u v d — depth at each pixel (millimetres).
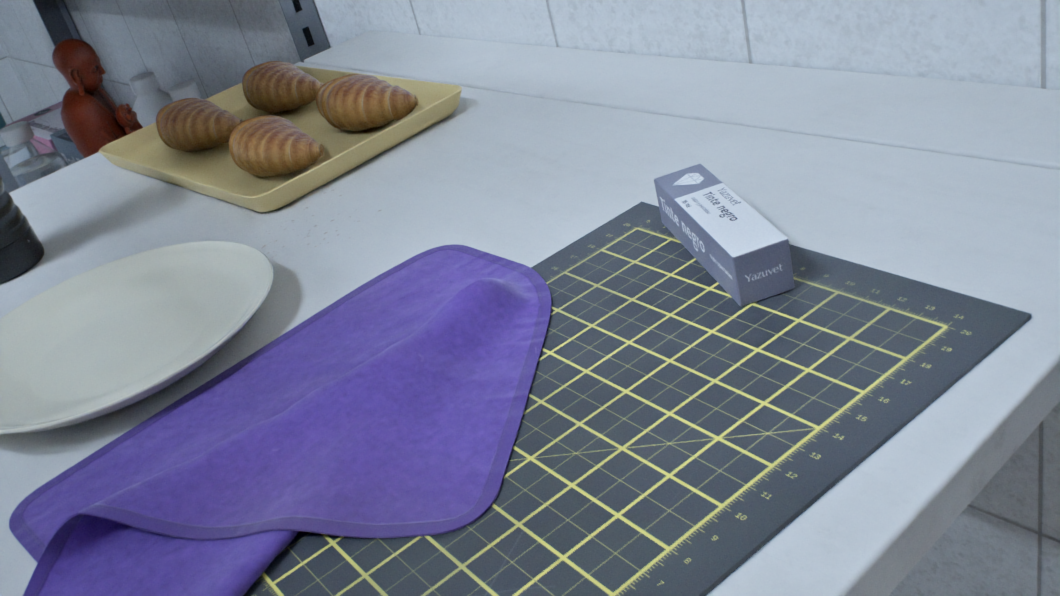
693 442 382
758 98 655
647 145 635
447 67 882
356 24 1084
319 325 535
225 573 372
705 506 352
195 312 573
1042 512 728
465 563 357
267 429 440
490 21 911
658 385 417
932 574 849
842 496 345
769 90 662
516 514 371
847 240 482
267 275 560
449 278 545
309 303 563
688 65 739
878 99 609
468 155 695
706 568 328
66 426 512
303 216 673
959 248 454
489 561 354
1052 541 735
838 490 348
